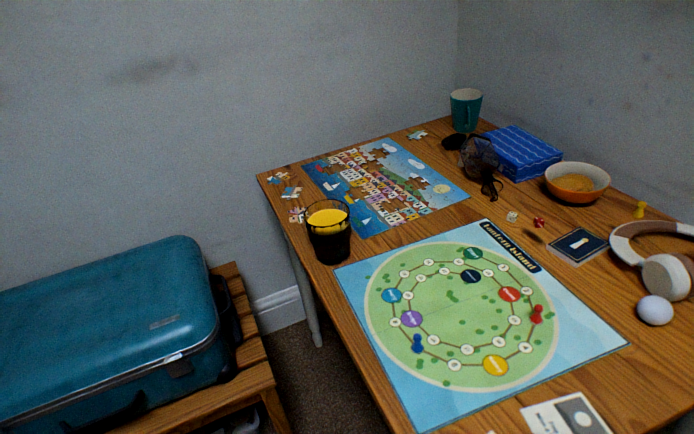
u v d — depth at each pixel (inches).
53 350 33.34
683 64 28.84
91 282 39.35
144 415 36.92
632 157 34.36
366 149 45.73
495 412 21.78
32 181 40.68
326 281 30.86
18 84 36.30
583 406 21.45
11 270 44.39
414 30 47.53
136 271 39.64
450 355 24.64
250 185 49.89
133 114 40.98
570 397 21.89
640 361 23.01
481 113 50.38
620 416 20.88
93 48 36.97
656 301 23.98
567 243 30.15
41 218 42.78
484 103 49.27
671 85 29.94
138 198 45.53
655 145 32.32
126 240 47.54
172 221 48.47
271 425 51.71
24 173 40.05
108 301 36.85
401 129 53.92
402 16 46.14
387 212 36.31
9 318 36.69
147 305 35.87
